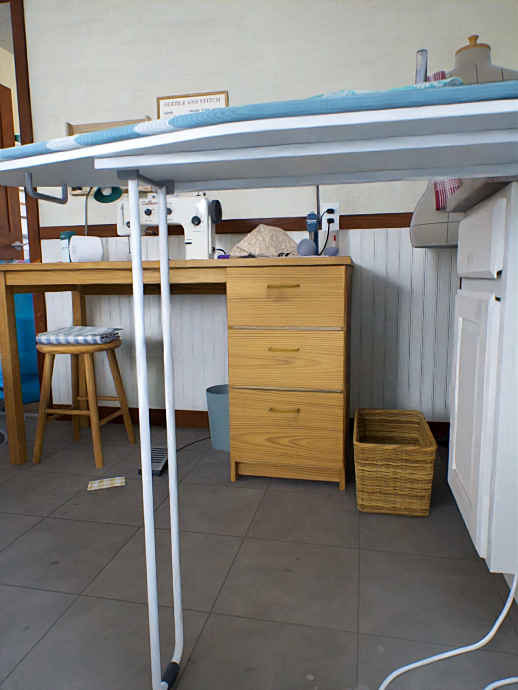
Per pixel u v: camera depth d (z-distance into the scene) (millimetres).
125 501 1535
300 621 989
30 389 2776
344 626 973
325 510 1459
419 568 1163
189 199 1778
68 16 2145
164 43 2074
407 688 825
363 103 497
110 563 1200
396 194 1965
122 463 1854
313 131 532
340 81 1950
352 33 1917
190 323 2224
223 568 1173
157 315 2253
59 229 2283
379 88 1924
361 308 2056
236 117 528
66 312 2349
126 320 2289
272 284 1533
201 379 2251
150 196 2181
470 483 1066
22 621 999
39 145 653
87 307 2322
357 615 1004
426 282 1987
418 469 1378
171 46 2070
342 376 1527
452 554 1220
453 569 1158
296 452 1593
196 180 788
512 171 695
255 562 1196
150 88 2114
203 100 2066
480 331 992
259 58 2002
